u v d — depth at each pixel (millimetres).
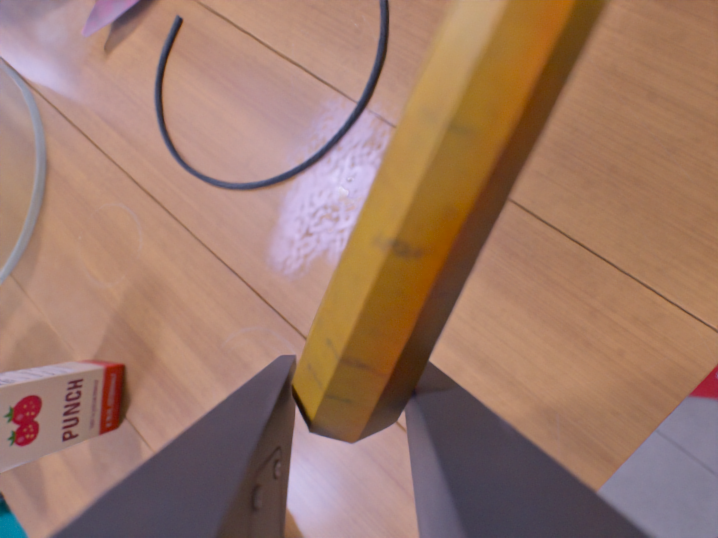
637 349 190
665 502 783
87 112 323
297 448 243
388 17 245
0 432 215
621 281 195
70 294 314
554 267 205
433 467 66
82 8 335
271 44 271
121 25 318
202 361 269
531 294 207
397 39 242
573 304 201
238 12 282
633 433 188
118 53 317
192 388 270
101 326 301
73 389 255
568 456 196
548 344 203
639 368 190
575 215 203
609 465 191
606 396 193
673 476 782
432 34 235
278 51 269
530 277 208
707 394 765
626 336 192
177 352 277
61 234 322
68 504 298
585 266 200
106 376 276
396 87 240
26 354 325
